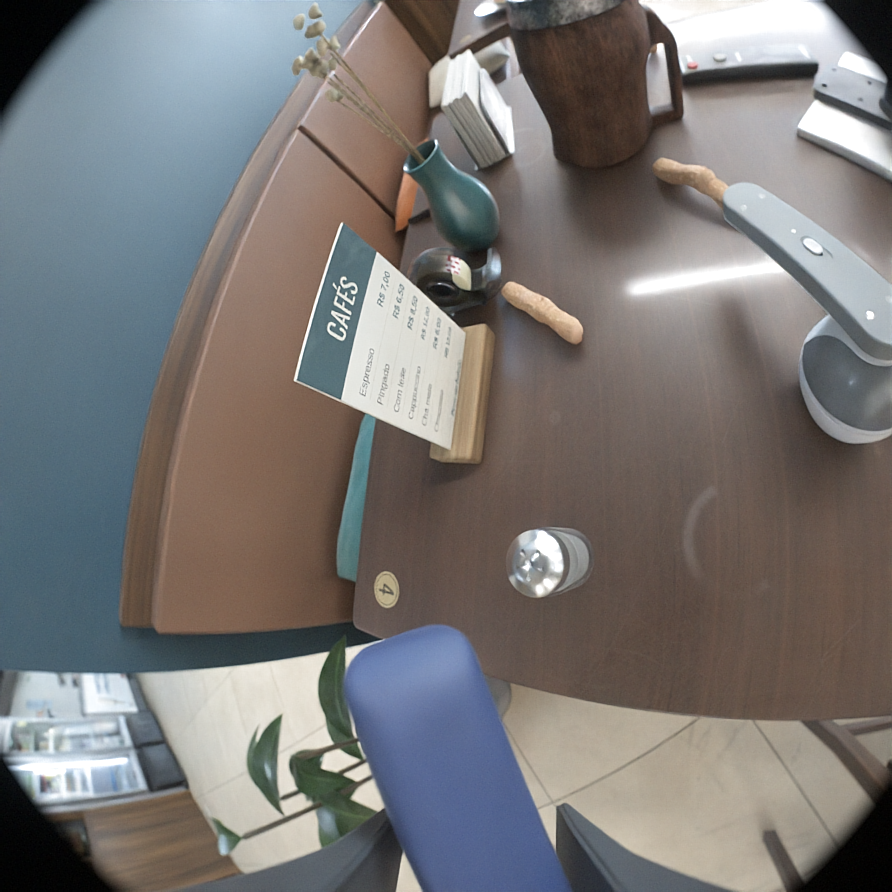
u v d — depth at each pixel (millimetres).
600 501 245
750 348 204
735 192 166
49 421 354
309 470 689
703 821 522
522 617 255
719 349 217
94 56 305
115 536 436
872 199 148
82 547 384
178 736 2258
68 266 367
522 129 395
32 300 320
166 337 535
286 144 654
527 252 338
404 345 255
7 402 293
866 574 128
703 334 226
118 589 425
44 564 325
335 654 606
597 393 266
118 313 454
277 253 640
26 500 313
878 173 142
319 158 724
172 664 479
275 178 623
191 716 2112
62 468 369
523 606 257
